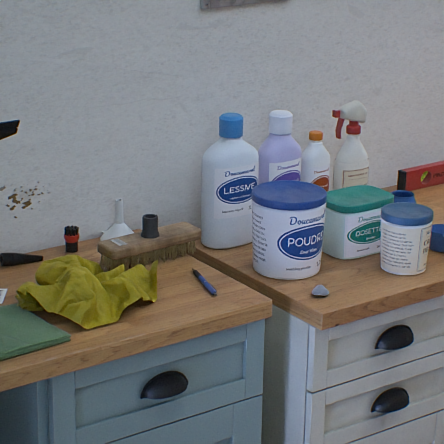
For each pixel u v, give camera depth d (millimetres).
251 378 2510
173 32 2740
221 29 2809
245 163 2746
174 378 2378
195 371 2433
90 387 2300
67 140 2664
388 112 3169
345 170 2976
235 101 2887
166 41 2736
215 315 2385
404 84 3173
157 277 2551
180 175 2857
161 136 2798
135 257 2578
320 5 2950
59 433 2279
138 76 2720
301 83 2983
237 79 2873
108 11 2634
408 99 3196
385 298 2561
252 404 2532
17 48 2540
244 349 2485
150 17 2696
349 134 2976
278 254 2610
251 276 2646
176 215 2882
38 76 2584
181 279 2543
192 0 2745
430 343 2709
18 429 2346
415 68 3179
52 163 2659
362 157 2986
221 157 2719
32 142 2618
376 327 2612
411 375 2703
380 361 2636
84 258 2641
